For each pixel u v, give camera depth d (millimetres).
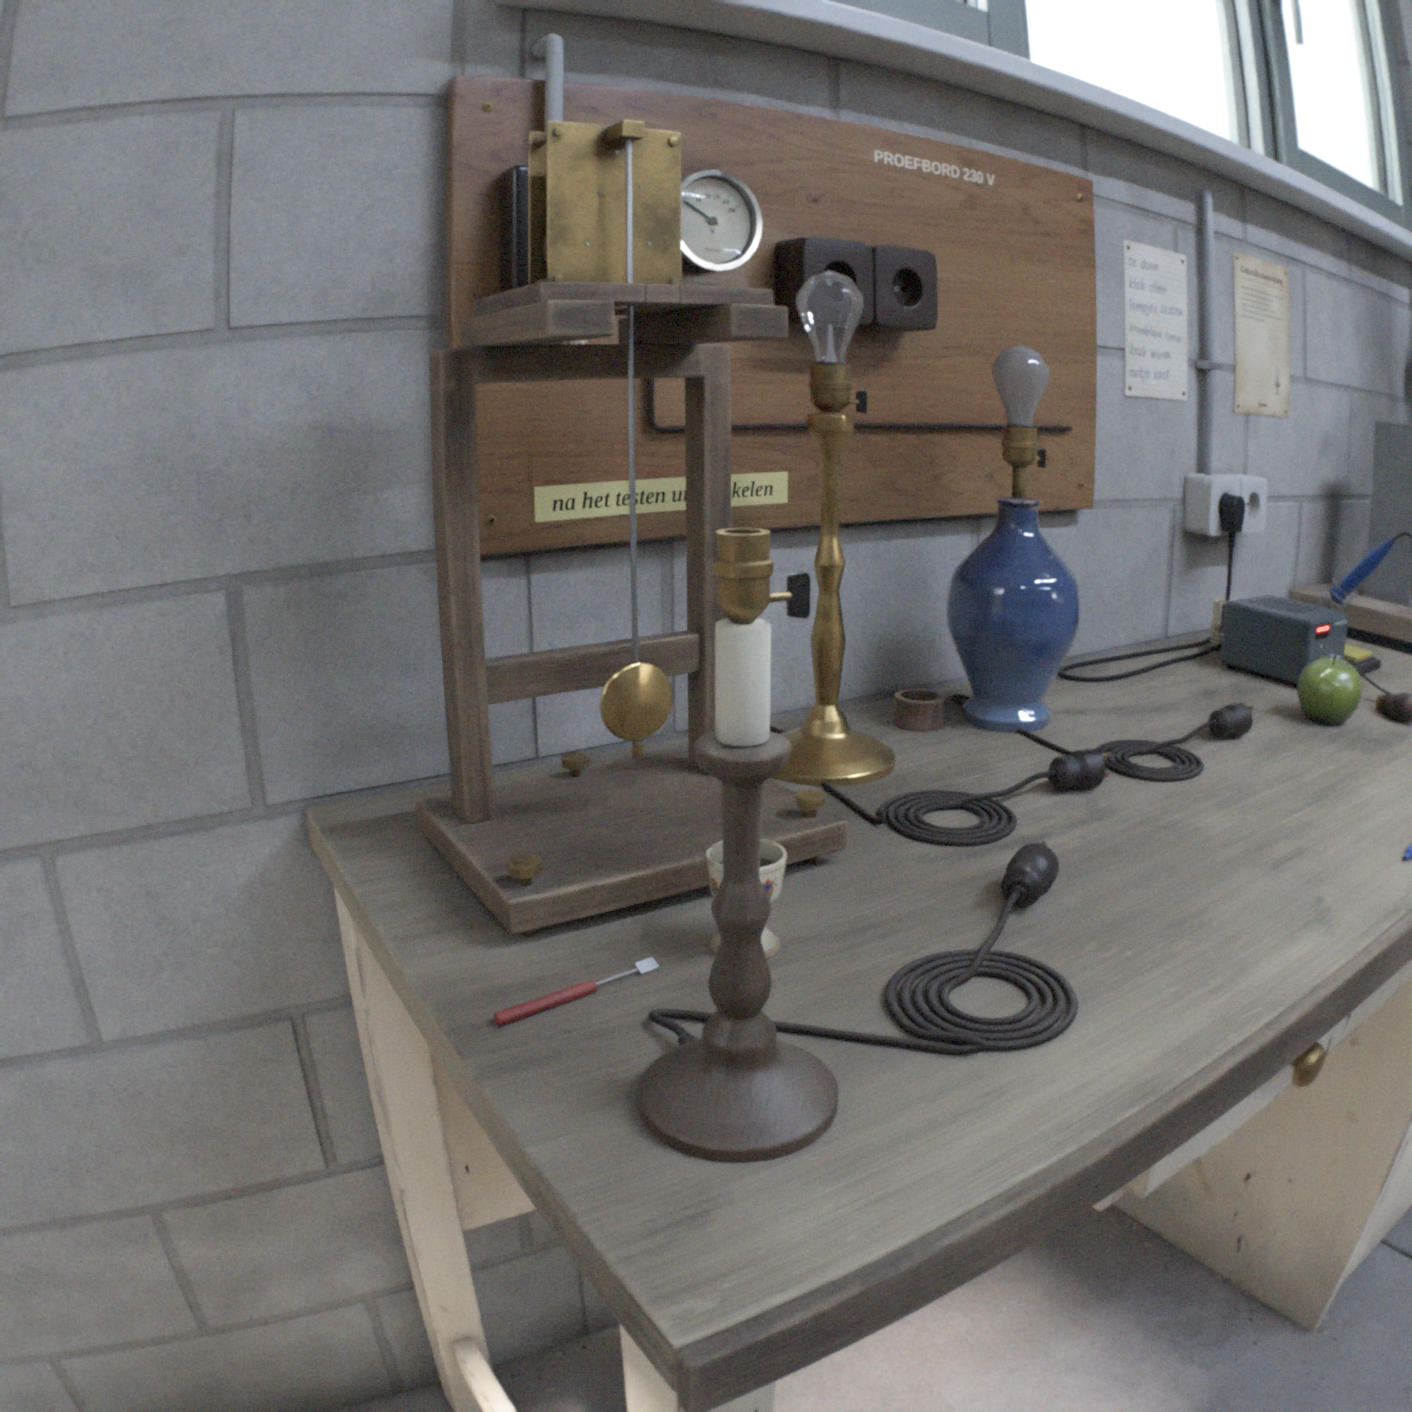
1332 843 781
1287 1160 1136
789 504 1056
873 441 1089
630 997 621
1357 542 1743
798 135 962
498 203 841
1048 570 1032
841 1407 1099
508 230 826
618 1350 1206
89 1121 850
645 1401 440
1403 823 806
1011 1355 1155
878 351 1067
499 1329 1154
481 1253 1111
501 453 900
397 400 866
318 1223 998
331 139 776
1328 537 1674
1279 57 1406
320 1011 954
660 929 703
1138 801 893
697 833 764
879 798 919
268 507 833
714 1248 418
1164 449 1372
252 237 768
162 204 722
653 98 881
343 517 867
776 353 1009
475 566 737
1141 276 1278
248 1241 960
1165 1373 1074
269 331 798
